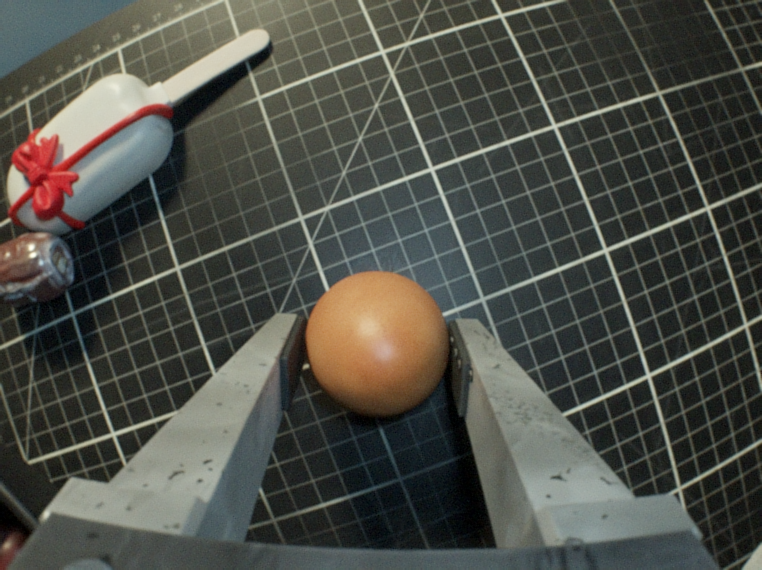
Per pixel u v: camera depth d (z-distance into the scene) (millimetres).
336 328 145
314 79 201
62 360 197
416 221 197
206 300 197
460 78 200
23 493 123
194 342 196
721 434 191
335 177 199
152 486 77
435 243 197
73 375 197
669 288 194
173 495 71
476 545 191
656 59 199
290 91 200
